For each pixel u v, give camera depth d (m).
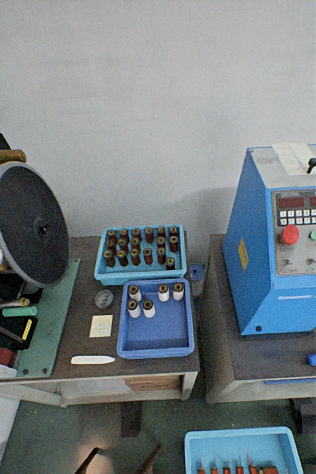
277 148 0.517
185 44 0.733
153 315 0.652
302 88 0.845
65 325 0.673
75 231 1.389
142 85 0.815
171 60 0.763
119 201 1.222
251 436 0.662
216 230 1.438
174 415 1.167
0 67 0.758
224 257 0.793
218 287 0.761
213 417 1.157
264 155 0.503
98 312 0.695
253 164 0.487
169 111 0.886
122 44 0.726
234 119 0.920
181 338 0.627
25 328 0.613
